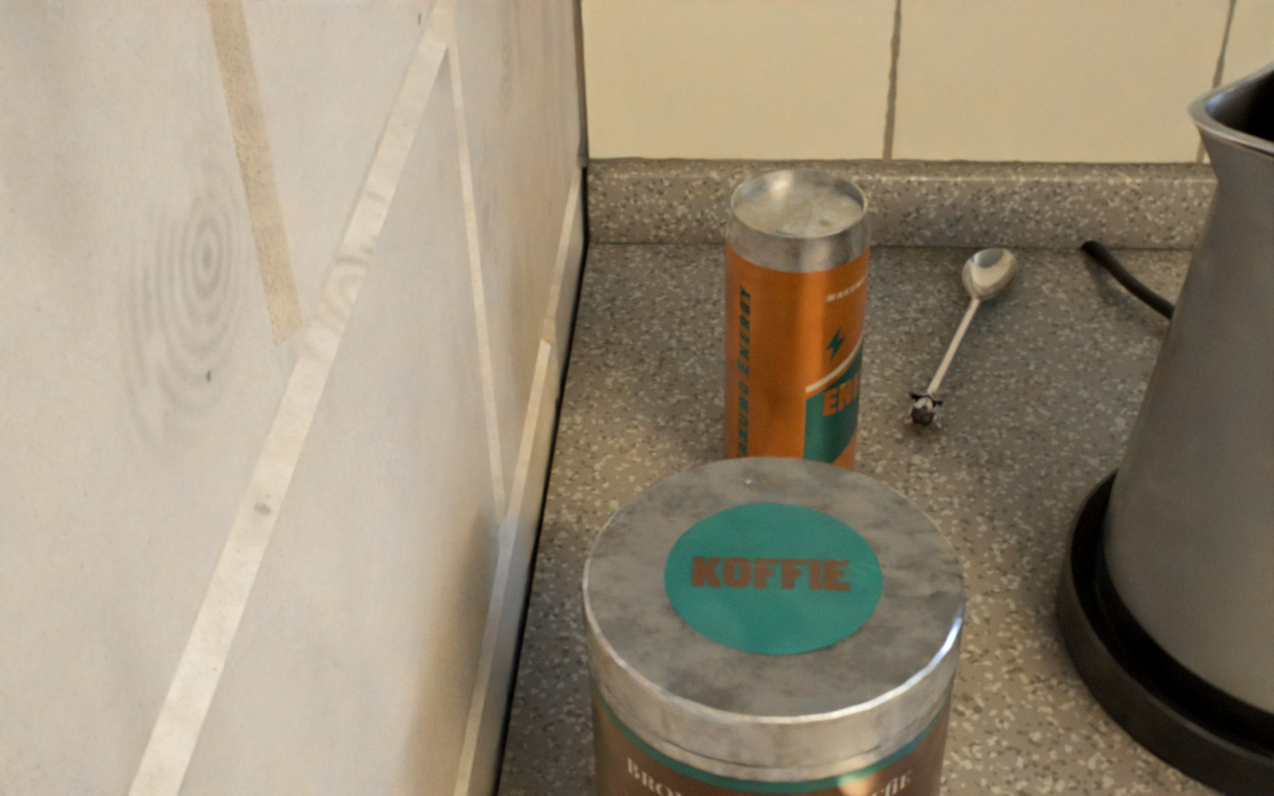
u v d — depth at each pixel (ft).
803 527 1.460
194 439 0.831
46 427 0.656
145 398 0.763
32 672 0.648
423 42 1.463
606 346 2.469
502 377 1.865
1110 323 2.480
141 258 0.755
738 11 2.477
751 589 1.400
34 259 0.643
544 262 2.220
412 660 1.384
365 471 1.200
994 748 1.838
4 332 0.618
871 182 2.592
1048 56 2.489
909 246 2.666
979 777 1.807
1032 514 2.145
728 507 1.486
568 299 2.509
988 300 2.509
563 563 2.096
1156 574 1.784
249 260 0.916
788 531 1.457
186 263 0.814
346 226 1.207
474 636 1.707
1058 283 2.570
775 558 1.430
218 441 0.868
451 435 1.547
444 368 1.504
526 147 2.024
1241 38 2.451
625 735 1.393
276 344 1.029
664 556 1.437
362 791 1.209
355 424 1.167
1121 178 2.564
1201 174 2.565
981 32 2.472
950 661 1.358
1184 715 1.783
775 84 2.548
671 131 2.610
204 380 0.844
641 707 1.340
